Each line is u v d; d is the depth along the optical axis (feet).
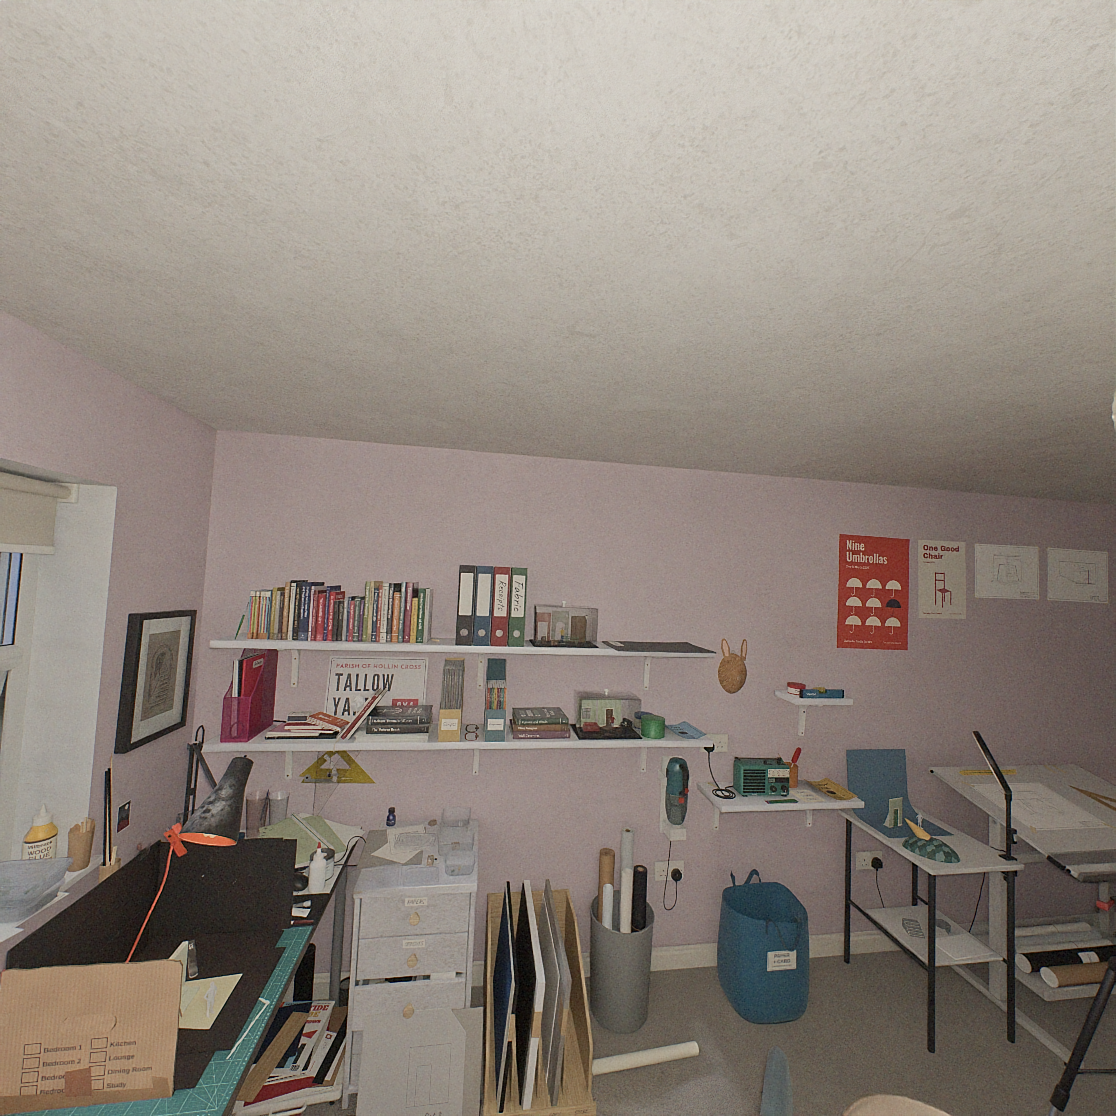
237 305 3.559
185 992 3.896
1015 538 8.843
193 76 1.904
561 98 1.928
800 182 2.274
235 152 2.245
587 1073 5.530
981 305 3.164
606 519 7.649
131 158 2.304
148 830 5.804
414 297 3.356
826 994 7.122
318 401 5.507
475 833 6.636
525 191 2.397
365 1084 5.110
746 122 1.993
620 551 7.663
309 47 1.780
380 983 5.707
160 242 2.898
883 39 1.674
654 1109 5.457
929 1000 6.328
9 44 1.815
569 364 4.288
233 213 2.634
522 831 7.244
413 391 5.081
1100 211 2.366
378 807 6.941
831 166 2.181
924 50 1.702
